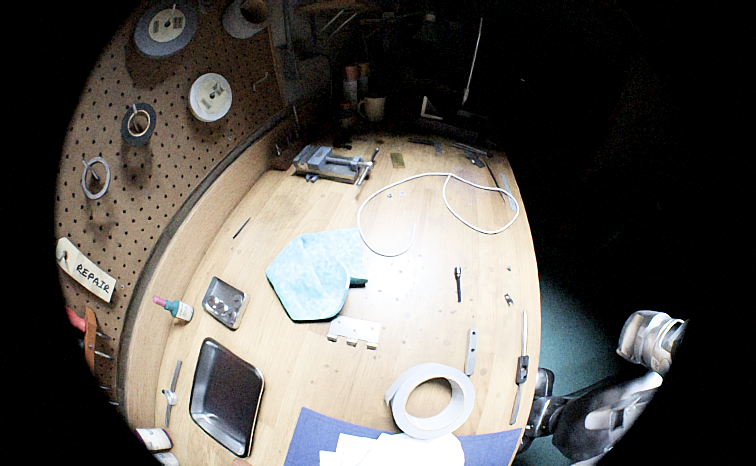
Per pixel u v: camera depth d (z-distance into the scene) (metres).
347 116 0.568
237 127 0.324
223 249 0.325
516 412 0.147
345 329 0.257
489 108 3.185
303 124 0.581
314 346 0.239
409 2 1.314
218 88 0.200
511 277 0.308
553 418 0.149
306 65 0.434
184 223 0.254
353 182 0.436
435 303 0.285
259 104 0.360
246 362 0.186
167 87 0.124
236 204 0.395
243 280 0.291
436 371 0.187
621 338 0.076
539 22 1.159
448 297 0.291
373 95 0.615
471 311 0.275
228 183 0.354
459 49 2.771
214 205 0.326
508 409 0.160
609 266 1.152
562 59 2.168
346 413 0.178
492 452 0.108
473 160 0.506
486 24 2.075
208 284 0.275
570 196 1.501
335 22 0.497
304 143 0.518
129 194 0.117
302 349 0.234
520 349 0.224
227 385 0.170
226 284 0.280
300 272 0.278
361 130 0.602
